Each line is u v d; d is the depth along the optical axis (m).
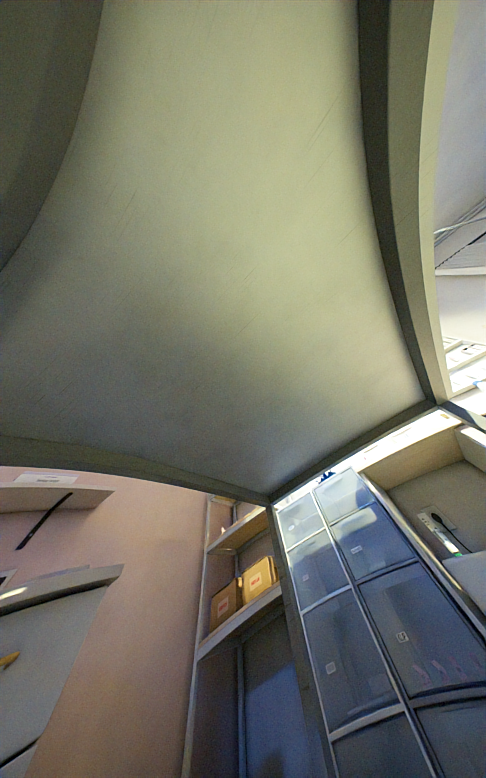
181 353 0.500
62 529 1.125
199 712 1.195
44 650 0.640
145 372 0.508
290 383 0.655
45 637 0.647
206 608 1.384
